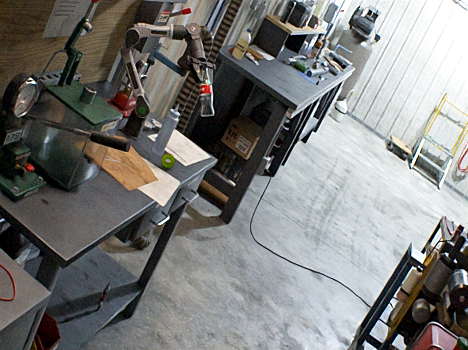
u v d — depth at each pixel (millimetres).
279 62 5626
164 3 3053
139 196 2268
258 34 5703
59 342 2509
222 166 5690
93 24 2670
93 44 2772
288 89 4807
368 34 10452
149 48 3187
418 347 2605
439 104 10962
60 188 2007
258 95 7347
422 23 10945
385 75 11298
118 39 2993
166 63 3563
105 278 3073
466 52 10798
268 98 7020
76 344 2558
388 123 11426
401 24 11059
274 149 6337
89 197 2065
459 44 10812
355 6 11241
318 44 6924
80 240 1826
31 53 2315
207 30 3478
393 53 11189
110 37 2898
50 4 2259
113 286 3055
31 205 1831
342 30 11388
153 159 2612
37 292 1523
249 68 4678
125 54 2556
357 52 10515
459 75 10904
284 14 5723
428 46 10983
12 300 1444
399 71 11212
